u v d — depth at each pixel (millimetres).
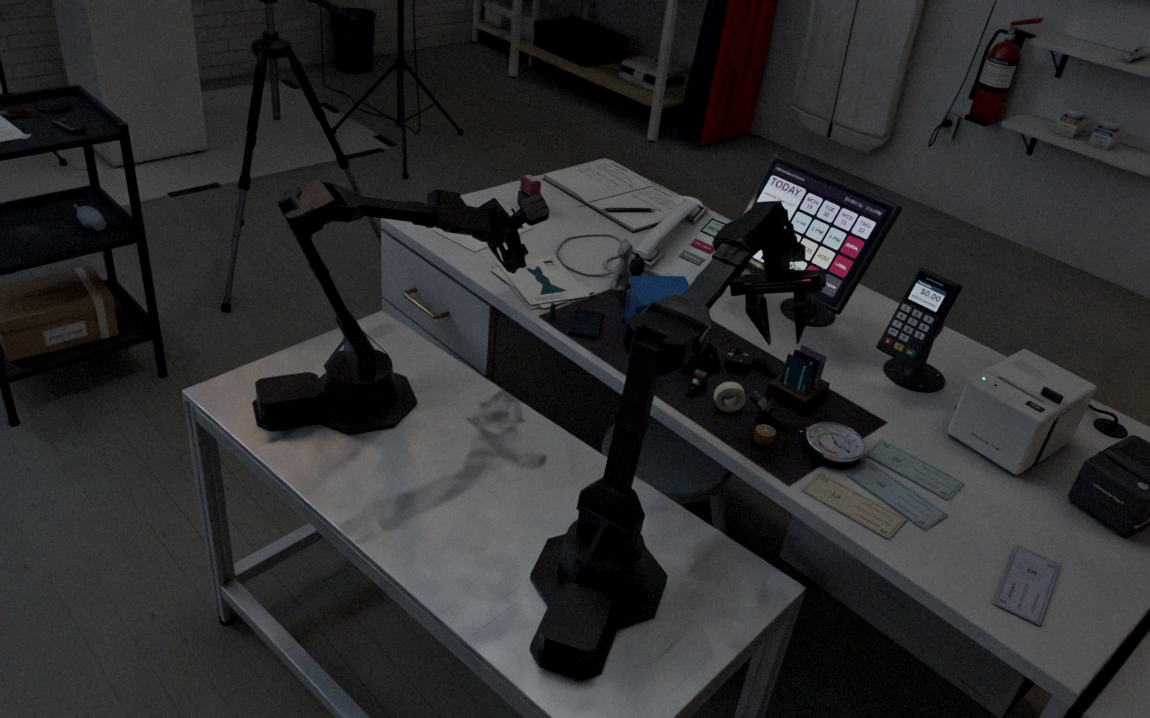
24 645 2080
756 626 1477
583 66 5332
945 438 1749
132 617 2168
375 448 1746
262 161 4333
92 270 2852
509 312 2013
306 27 5414
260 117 4779
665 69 4780
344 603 2258
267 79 5261
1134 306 3924
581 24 5569
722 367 1878
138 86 4022
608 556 1458
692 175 4664
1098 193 4023
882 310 2132
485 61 5897
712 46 4691
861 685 2197
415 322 2334
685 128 4868
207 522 1998
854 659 2258
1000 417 1656
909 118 4548
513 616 1449
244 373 1901
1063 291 3979
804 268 1896
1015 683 1367
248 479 2582
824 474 1626
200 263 3521
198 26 5006
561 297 2037
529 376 2265
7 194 3837
